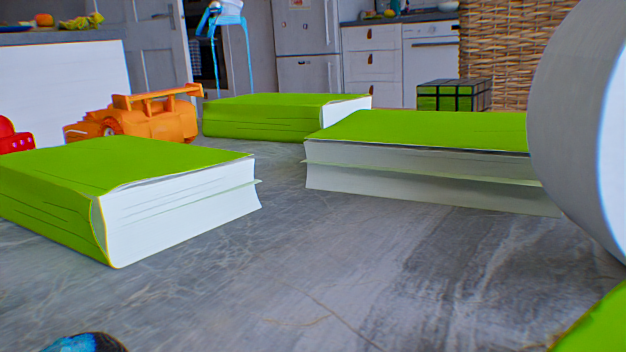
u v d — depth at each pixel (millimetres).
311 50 3937
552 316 200
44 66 1668
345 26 3765
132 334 209
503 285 225
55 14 3776
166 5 3086
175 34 3114
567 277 228
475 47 989
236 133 585
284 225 315
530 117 230
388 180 350
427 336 193
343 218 319
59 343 174
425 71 3524
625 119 170
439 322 201
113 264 268
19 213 336
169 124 528
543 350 180
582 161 185
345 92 3944
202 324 212
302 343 194
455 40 3348
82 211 265
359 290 230
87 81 1796
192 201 303
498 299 214
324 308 217
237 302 228
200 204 308
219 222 322
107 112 512
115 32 1848
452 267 245
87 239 273
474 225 293
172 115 533
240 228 315
